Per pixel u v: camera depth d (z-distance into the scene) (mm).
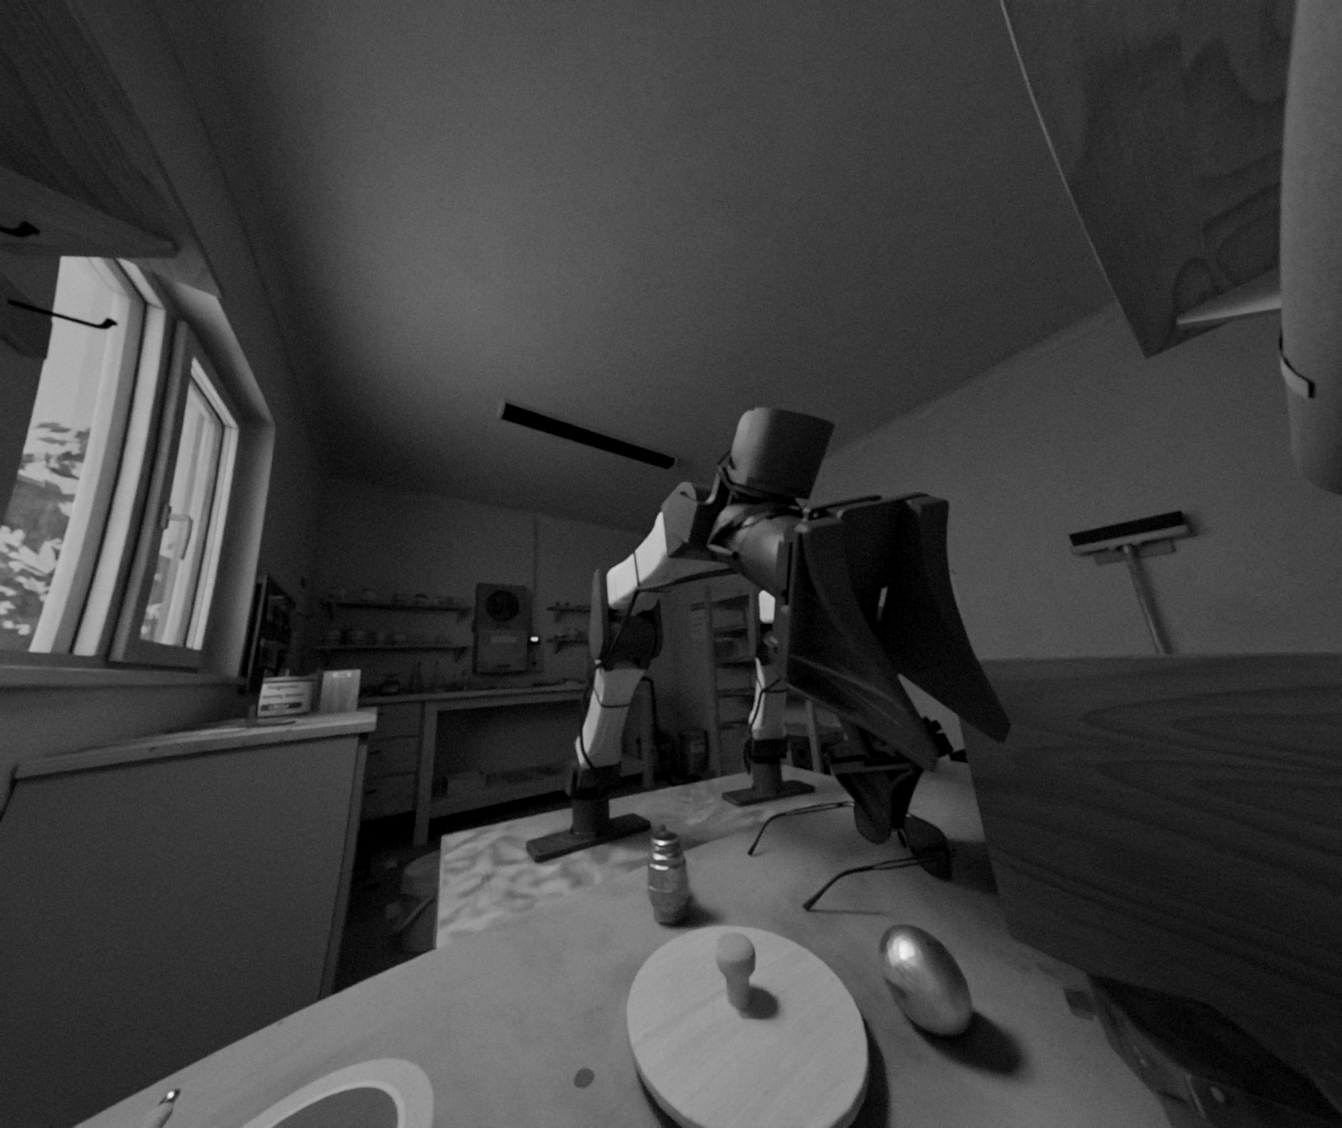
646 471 3209
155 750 792
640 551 474
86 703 847
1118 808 272
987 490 2304
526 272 1620
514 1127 201
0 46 557
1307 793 230
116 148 621
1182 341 628
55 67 563
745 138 1275
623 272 1634
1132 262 498
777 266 1646
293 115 1229
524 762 3480
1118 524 1852
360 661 2985
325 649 2852
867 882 382
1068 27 325
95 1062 735
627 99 1187
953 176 1420
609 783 665
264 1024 819
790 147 1303
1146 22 332
